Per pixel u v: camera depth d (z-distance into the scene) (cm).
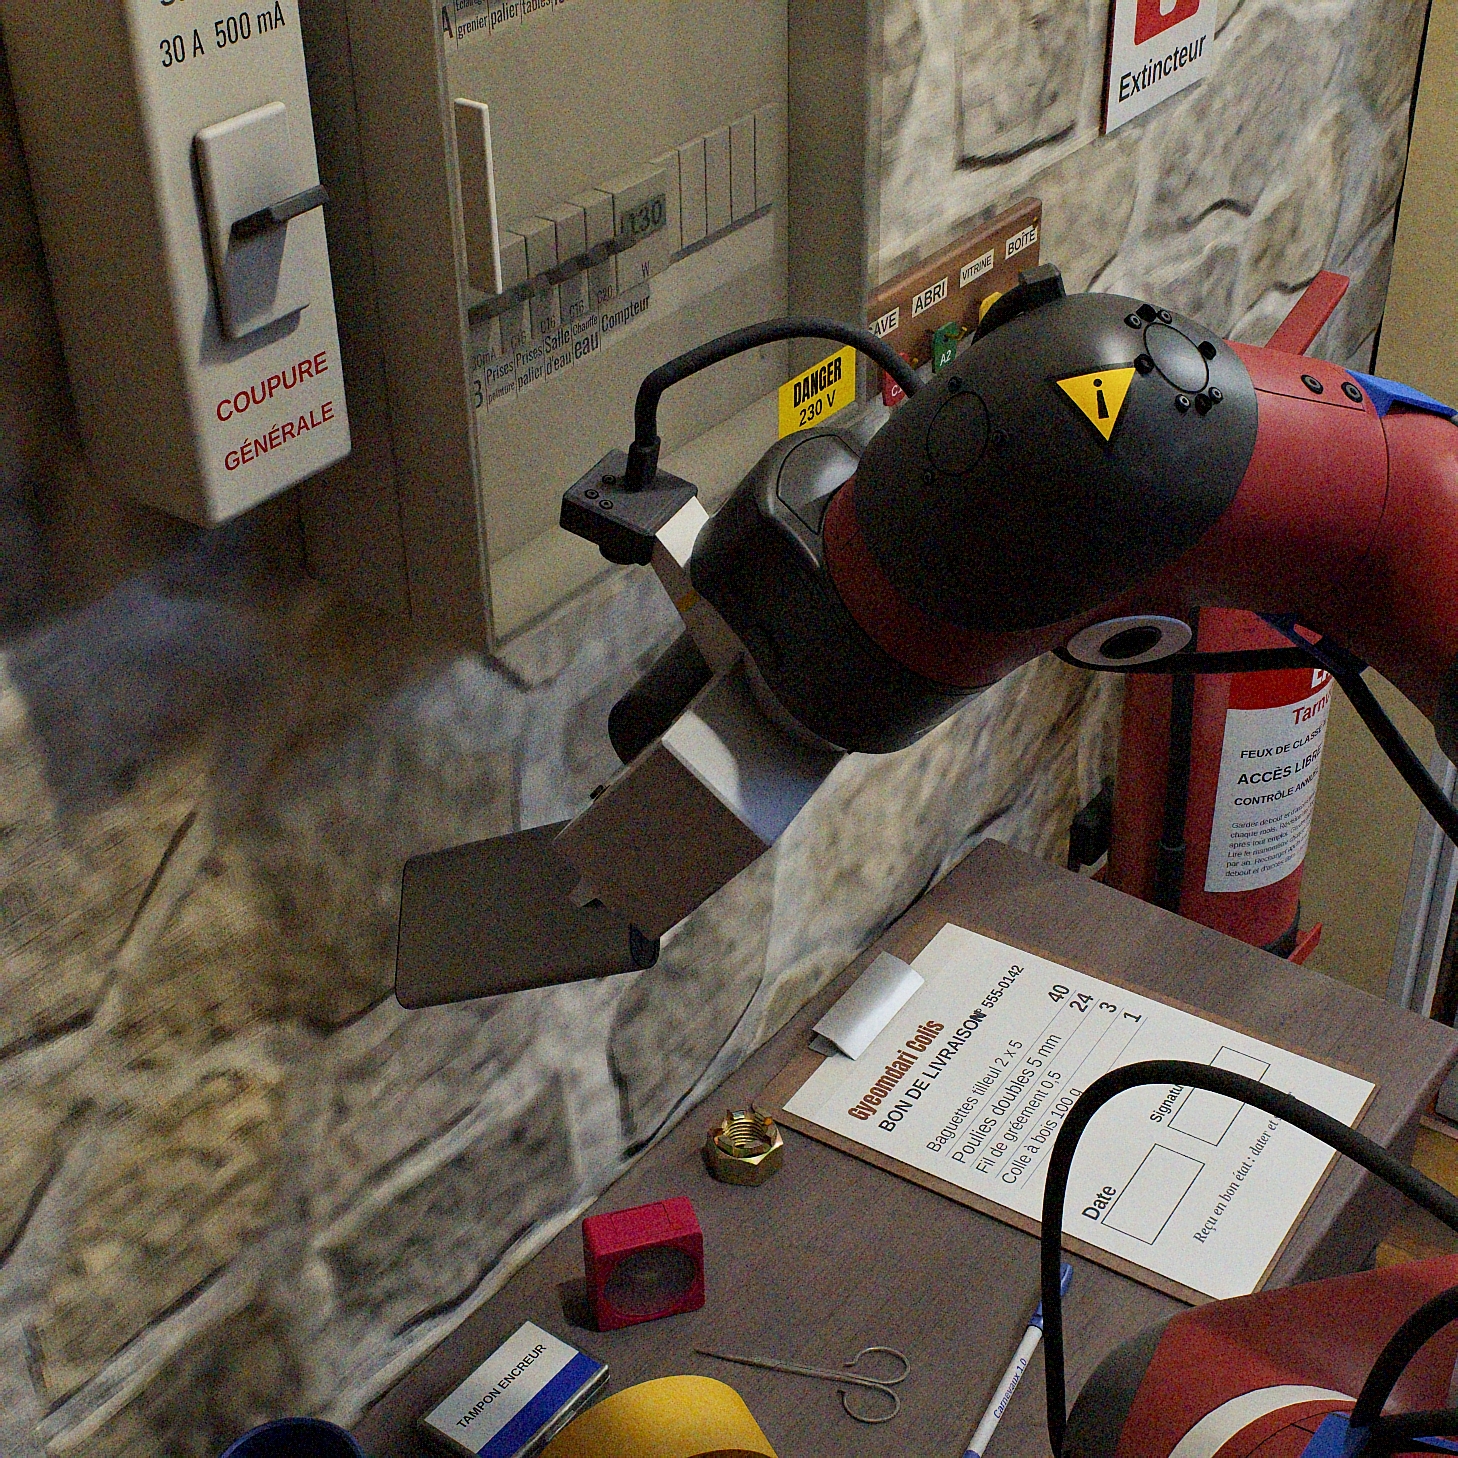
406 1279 123.2
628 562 82.1
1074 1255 130.7
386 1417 122.0
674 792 78.3
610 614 118.1
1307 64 165.8
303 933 106.1
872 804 149.9
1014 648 72.5
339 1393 121.9
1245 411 68.8
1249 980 150.0
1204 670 78.9
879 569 72.2
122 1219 102.6
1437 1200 60.4
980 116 130.3
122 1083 99.9
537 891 93.6
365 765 106.3
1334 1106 139.7
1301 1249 130.8
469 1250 126.7
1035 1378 123.5
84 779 91.1
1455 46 181.4
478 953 95.0
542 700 115.7
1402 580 73.9
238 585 95.0
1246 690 157.6
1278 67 161.7
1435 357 194.8
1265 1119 138.9
